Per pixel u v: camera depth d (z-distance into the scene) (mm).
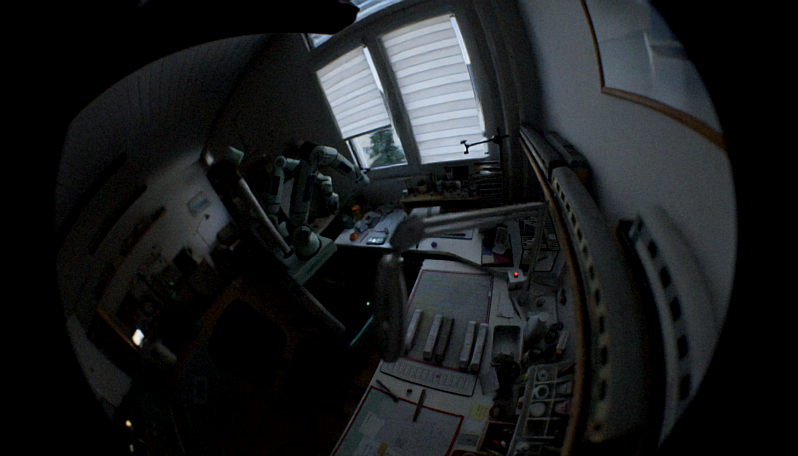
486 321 755
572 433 86
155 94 412
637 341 79
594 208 258
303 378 966
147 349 1162
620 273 152
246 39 709
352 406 1120
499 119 974
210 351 603
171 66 352
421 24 702
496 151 1101
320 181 1297
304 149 745
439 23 671
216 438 669
